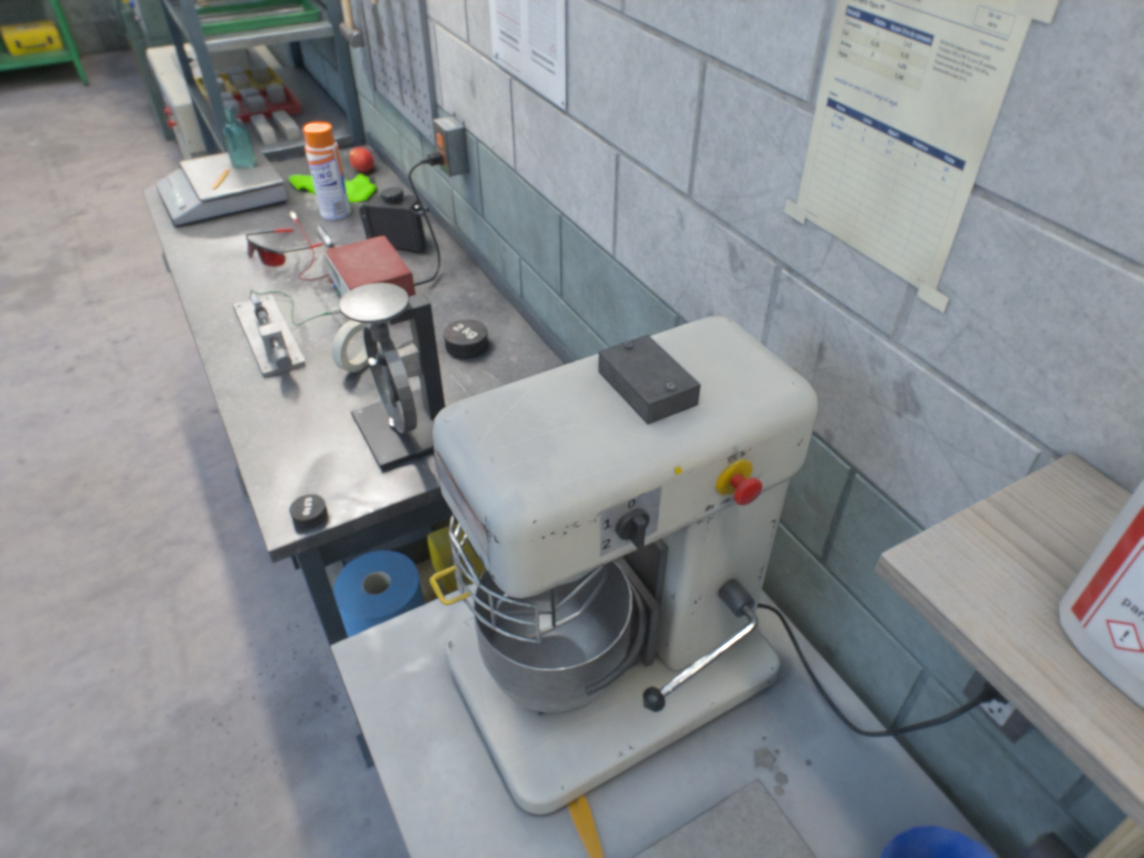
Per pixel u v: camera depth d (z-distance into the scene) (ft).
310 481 4.848
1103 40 2.012
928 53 2.442
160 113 14.925
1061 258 2.293
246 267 6.673
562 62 4.403
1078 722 1.788
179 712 6.646
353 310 4.457
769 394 2.793
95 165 14.417
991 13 2.232
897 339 2.953
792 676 3.890
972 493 2.868
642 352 2.795
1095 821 2.869
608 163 4.353
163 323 10.798
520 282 6.104
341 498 4.749
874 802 3.446
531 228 5.570
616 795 3.446
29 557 7.814
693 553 3.111
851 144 2.821
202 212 7.178
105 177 14.063
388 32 6.716
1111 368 2.270
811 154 3.004
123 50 19.173
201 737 6.489
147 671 6.921
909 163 2.633
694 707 3.584
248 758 6.368
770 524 3.276
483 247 6.570
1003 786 3.230
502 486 2.443
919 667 3.450
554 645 3.701
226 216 7.328
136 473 8.693
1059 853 2.815
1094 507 2.279
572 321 5.476
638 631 3.298
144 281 11.570
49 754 6.359
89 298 11.214
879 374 3.079
